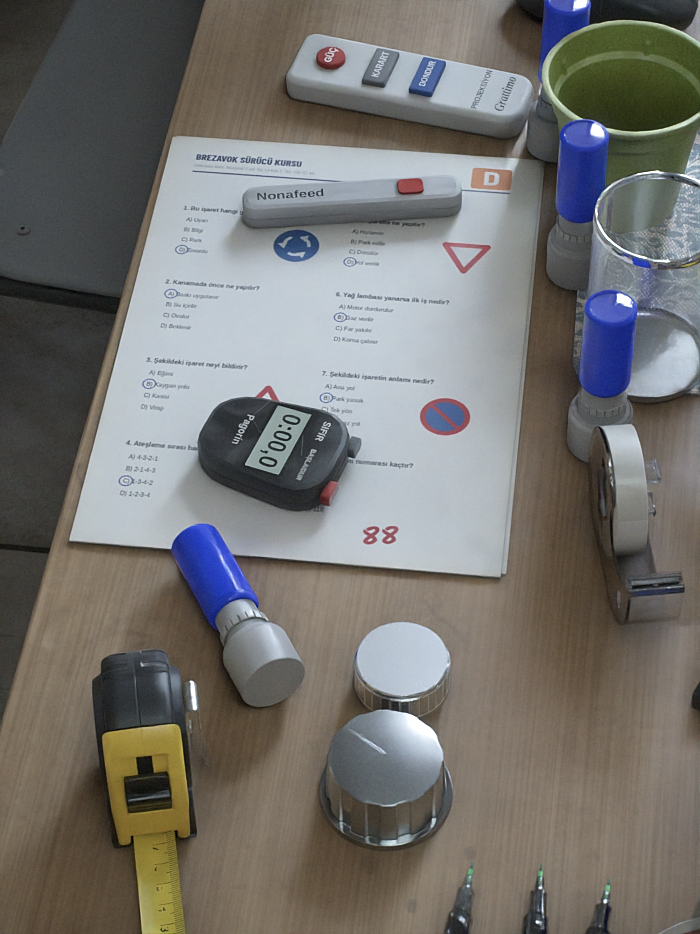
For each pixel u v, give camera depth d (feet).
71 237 5.580
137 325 4.033
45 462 7.110
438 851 3.344
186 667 3.564
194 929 3.268
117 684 3.269
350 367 3.960
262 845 3.355
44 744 3.476
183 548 3.624
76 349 7.421
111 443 3.856
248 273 4.113
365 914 3.279
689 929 3.182
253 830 3.372
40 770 3.445
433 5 4.613
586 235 3.997
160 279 4.107
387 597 3.647
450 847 3.348
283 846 3.354
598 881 3.308
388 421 3.878
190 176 4.282
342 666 3.561
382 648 3.500
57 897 3.304
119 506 3.766
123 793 3.259
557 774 3.427
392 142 4.348
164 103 5.906
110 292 5.476
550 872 3.319
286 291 4.082
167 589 3.664
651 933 3.252
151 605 3.644
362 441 3.850
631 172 4.024
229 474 3.753
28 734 3.488
